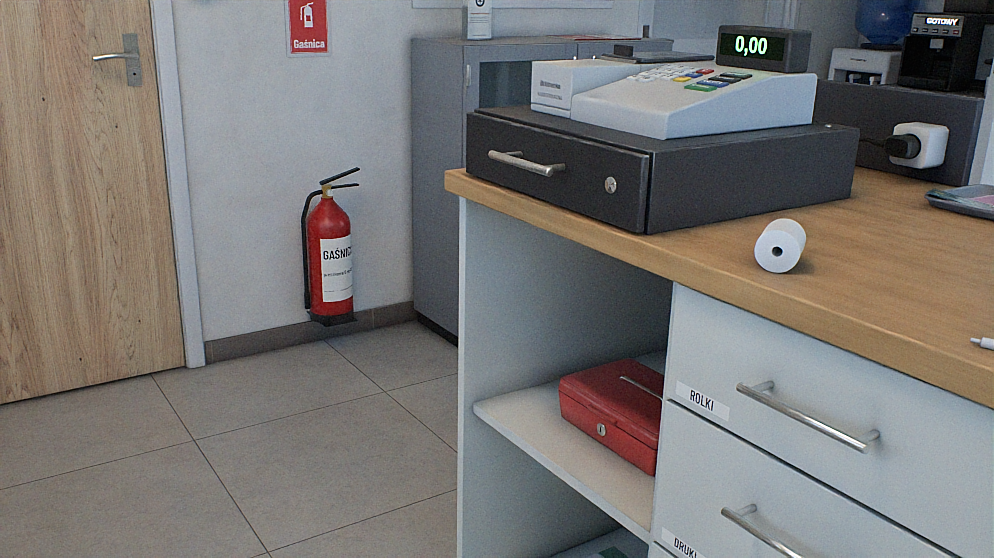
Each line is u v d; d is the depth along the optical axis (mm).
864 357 846
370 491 2243
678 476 1098
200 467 2334
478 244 1497
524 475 1717
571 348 1690
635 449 1377
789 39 1235
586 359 1721
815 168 1241
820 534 924
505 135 1290
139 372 2839
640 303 1761
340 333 3203
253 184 2871
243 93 2769
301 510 2157
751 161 1161
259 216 2913
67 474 2287
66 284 2638
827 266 987
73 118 2520
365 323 3250
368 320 3254
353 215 3105
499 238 1519
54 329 2656
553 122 1261
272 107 2833
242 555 1984
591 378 1505
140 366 2836
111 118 2577
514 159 1206
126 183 2652
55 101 2482
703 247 1048
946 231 1140
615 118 1211
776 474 962
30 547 1993
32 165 2496
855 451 870
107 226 2657
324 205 2903
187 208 2760
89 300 2689
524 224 1540
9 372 2619
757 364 959
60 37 2443
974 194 1330
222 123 2759
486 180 1371
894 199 1307
